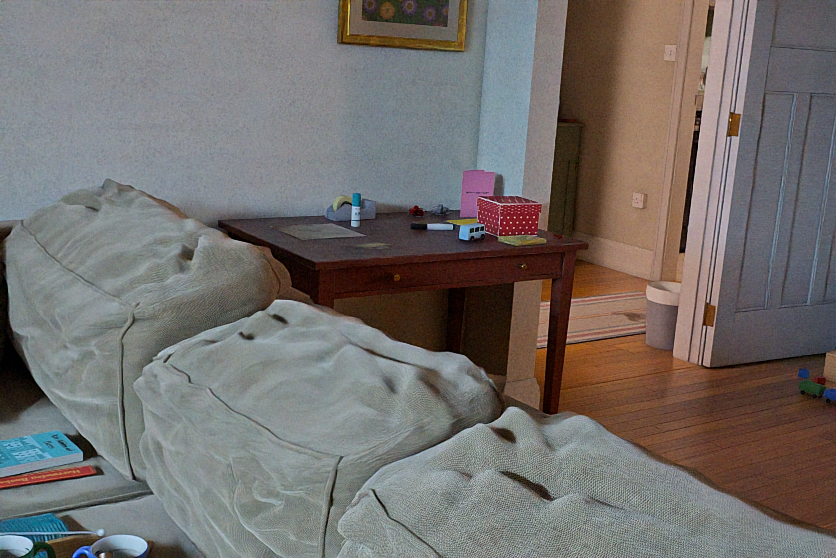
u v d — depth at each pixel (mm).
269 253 1971
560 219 6416
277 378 1514
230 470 1389
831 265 4532
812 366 4430
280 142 3036
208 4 2823
